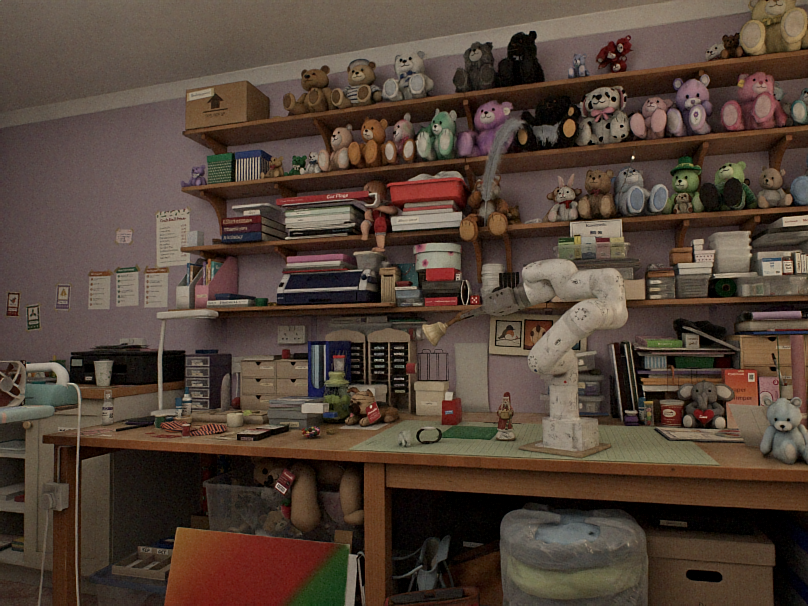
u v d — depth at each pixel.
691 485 1.397
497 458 1.505
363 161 2.425
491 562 1.846
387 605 1.466
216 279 2.650
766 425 1.523
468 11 2.372
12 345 3.236
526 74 2.190
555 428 1.556
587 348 2.353
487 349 2.453
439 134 2.279
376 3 2.307
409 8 2.345
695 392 1.921
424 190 2.318
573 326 1.430
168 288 2.952
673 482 1.409
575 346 2.354
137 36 2.522
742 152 2.218
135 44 2.590
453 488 1.563
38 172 3.253
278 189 2.604
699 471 1.367
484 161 2.309
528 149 2.228
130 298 3.016
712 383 1.915
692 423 1.897
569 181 2.222
